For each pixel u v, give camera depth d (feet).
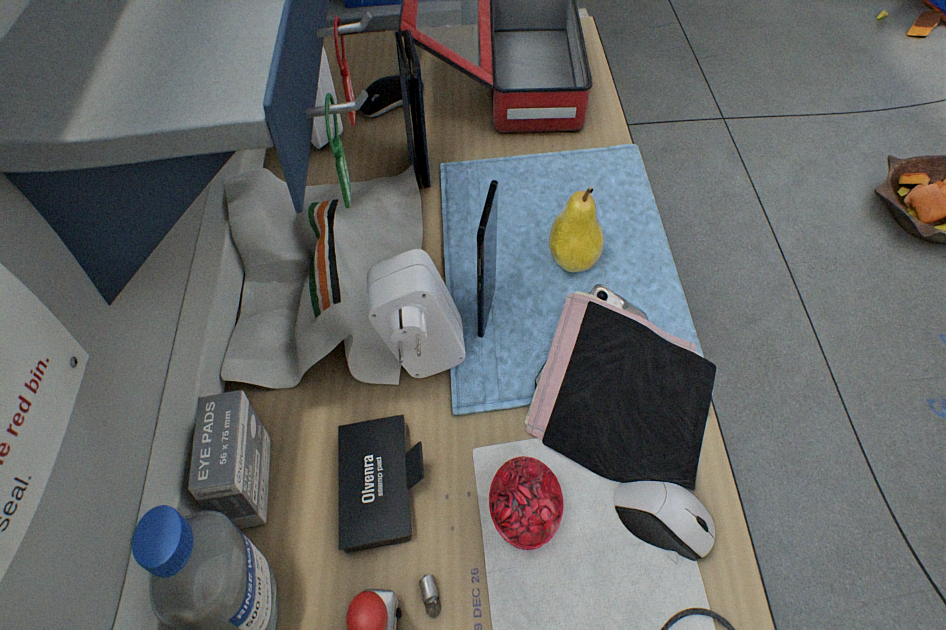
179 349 1.895
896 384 5.191
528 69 2.947
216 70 1.193
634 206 2.447
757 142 6.895
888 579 4.342
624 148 2.628
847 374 5.255
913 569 4.386
